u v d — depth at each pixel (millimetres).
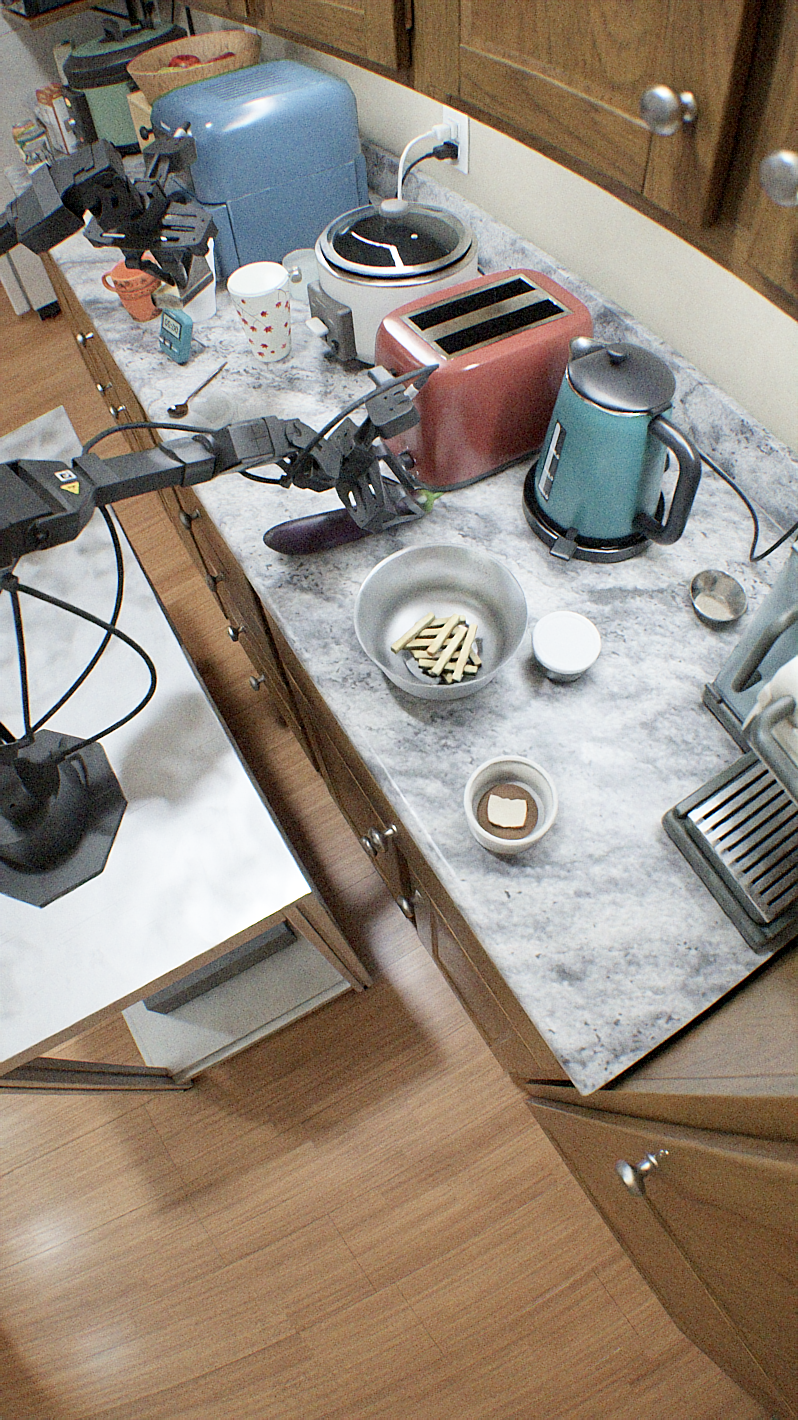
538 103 479
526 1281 1293
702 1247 580
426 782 794
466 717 824
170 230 689
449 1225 1353
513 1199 1370
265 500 971
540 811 768
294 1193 1392
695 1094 439
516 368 827
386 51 581
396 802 790
